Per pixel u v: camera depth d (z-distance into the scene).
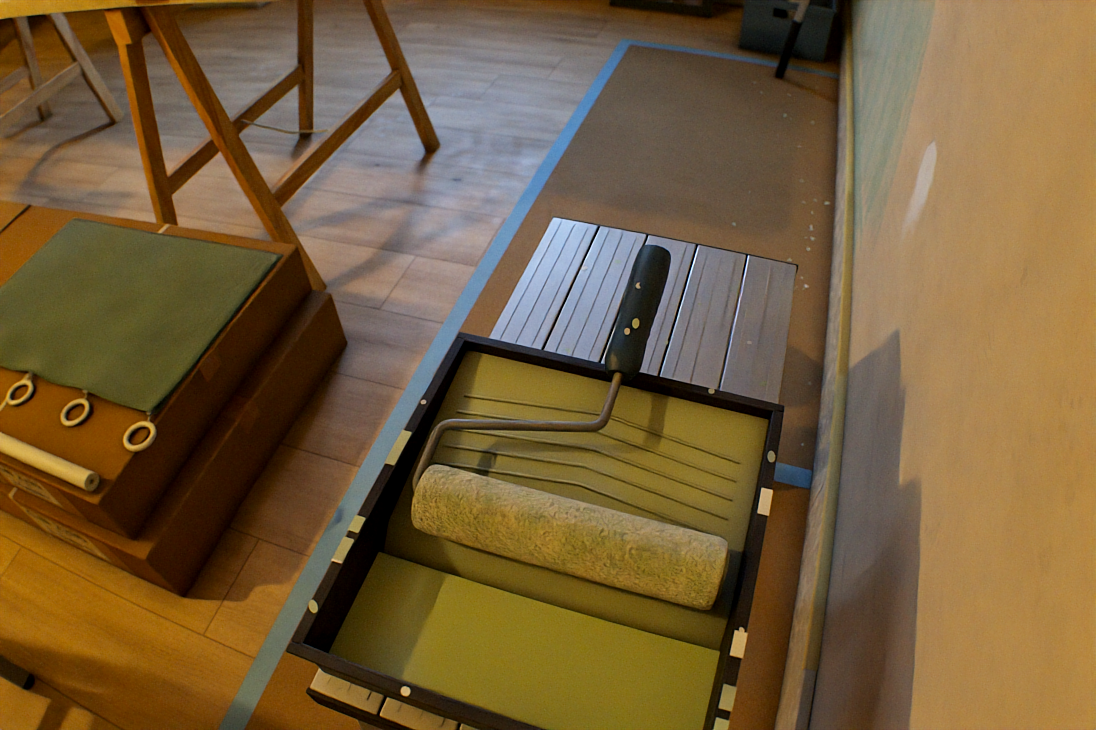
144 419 0.988
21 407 1.010
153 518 1.006
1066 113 0.448
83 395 1.022
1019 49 0.561
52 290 1.186
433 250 1.600
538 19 2.472
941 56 0.869
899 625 0.608
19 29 1.911
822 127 1.940
